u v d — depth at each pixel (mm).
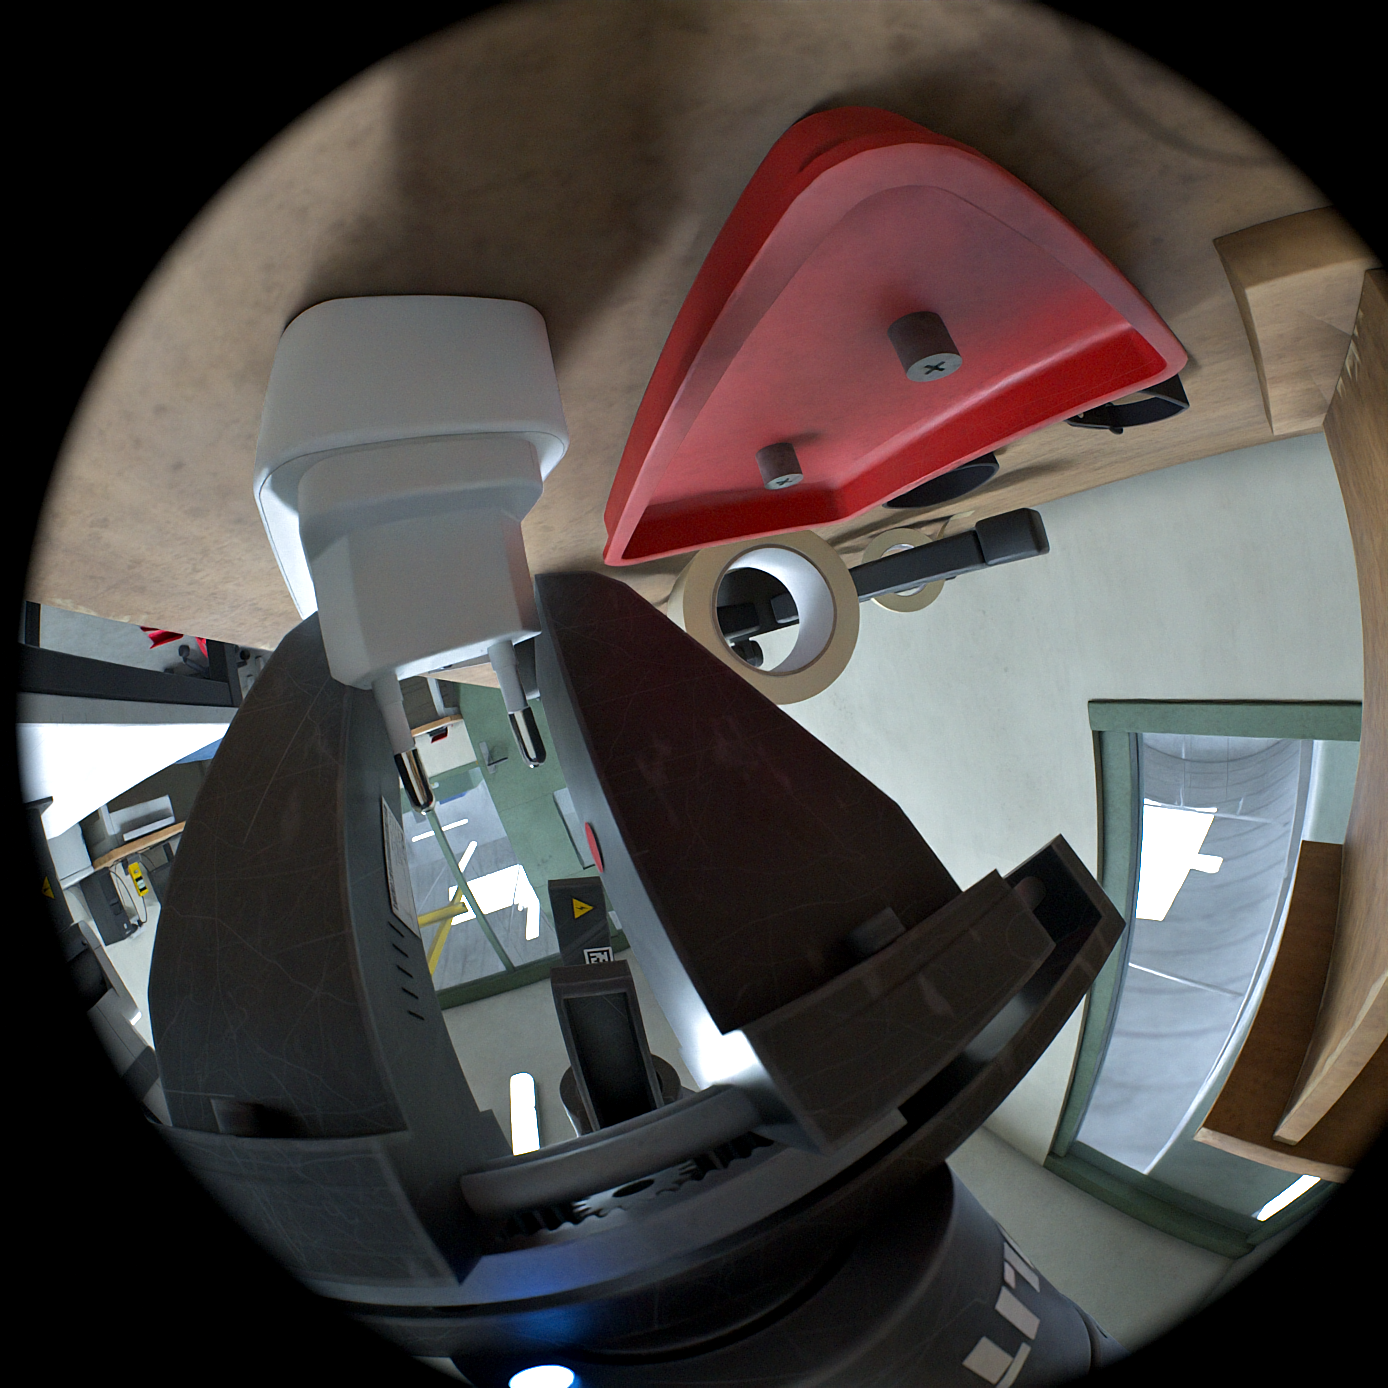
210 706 170
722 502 198
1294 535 217
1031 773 639
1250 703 309
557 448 62
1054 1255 383
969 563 312
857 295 71
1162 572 375
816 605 310
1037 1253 418
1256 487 239
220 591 67
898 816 57
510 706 62
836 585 292
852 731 1059
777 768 57
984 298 73
